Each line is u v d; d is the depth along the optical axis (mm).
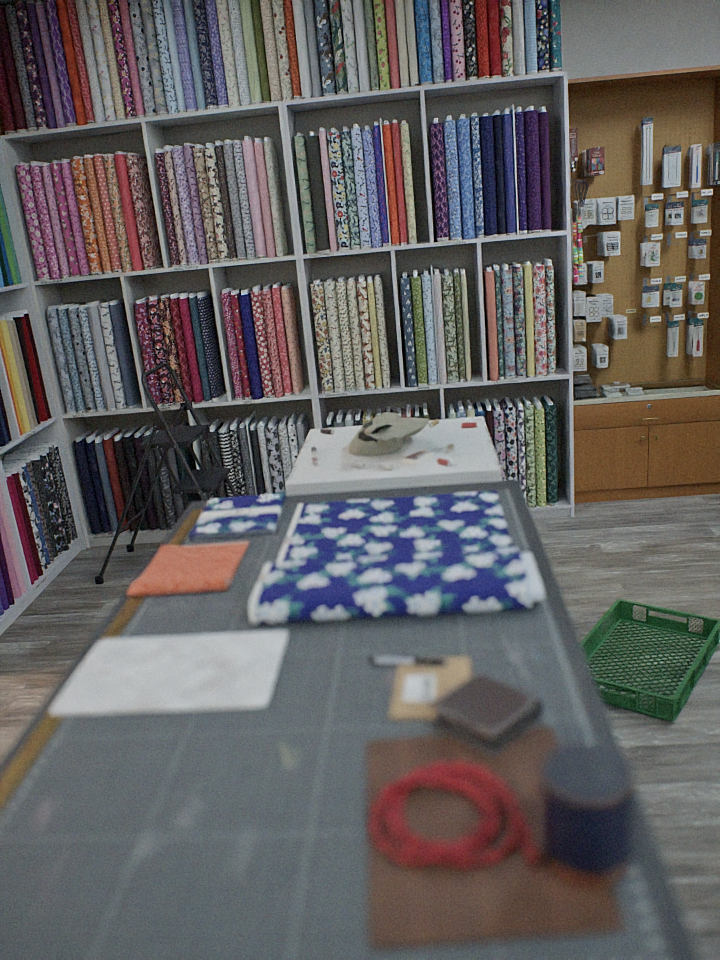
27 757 1276
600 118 4258
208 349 4274
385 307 4407
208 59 3803
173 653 1543
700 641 3107
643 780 2408
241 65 3797
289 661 1485
